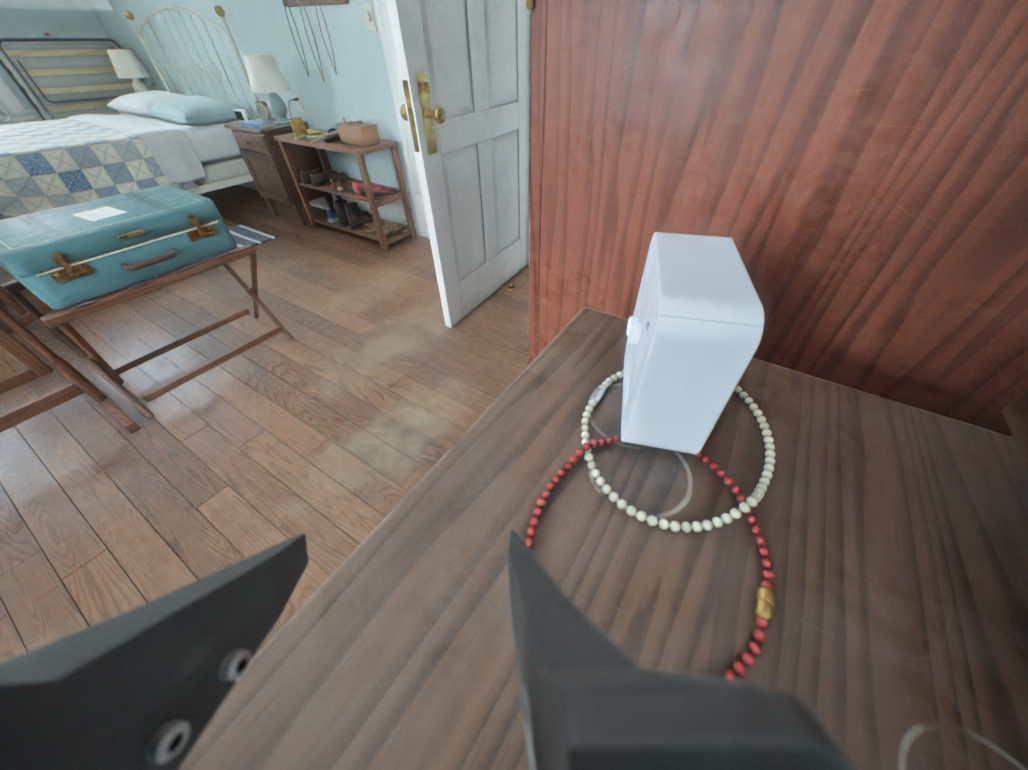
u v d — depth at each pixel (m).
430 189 1.490
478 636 0.179
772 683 0.165
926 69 0.245
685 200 0.362
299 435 1.440
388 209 2.887
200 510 1.217
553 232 0.461
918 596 0.190
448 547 0.210
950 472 0.242
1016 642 0.176
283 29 2.453
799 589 0.192
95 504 1.238
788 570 0.199
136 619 0.074
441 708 0.160
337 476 1.303
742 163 0.323
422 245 2.729
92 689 0.064
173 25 3.018
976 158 0.255
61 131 2.606
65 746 0.061
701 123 0.322
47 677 0.060
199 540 1.145
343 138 2.367
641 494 0.232
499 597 0.191
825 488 0.234
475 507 0.227
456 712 0.159
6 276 2.425
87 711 0.063
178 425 1.484
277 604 0.102
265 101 2.956
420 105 1.317
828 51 0.262
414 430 1.451
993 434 0.264
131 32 3.383
